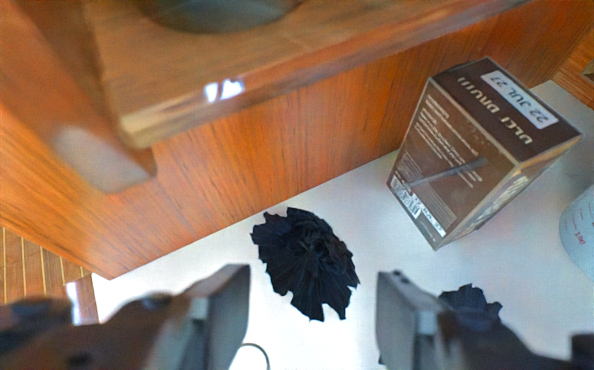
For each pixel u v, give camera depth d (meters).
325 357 0.191
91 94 0.053
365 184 0.253
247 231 0.234
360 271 0.217
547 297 0.205
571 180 0.250
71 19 0.063
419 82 0.205
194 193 0.185
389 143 0.252
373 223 0.235
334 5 0.074
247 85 0.063
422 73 0.199
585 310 0.201
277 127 0.174
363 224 0.235
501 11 0.082
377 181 0.254
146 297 0.056
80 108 0.051
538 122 0.145
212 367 0.065
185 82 0.062
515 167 0.135
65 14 0.060
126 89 0.061
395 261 0.220
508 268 0.215
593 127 0.277
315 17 0.072
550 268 0.215
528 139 0.140
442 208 0.193
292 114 0.172
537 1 0.197
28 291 1.108
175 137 0.147
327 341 0.195
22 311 0.050
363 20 0.071
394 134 0.244
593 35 0.264
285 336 0.197
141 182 0.075
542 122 0.145
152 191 0.168
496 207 0.184
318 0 0.076
